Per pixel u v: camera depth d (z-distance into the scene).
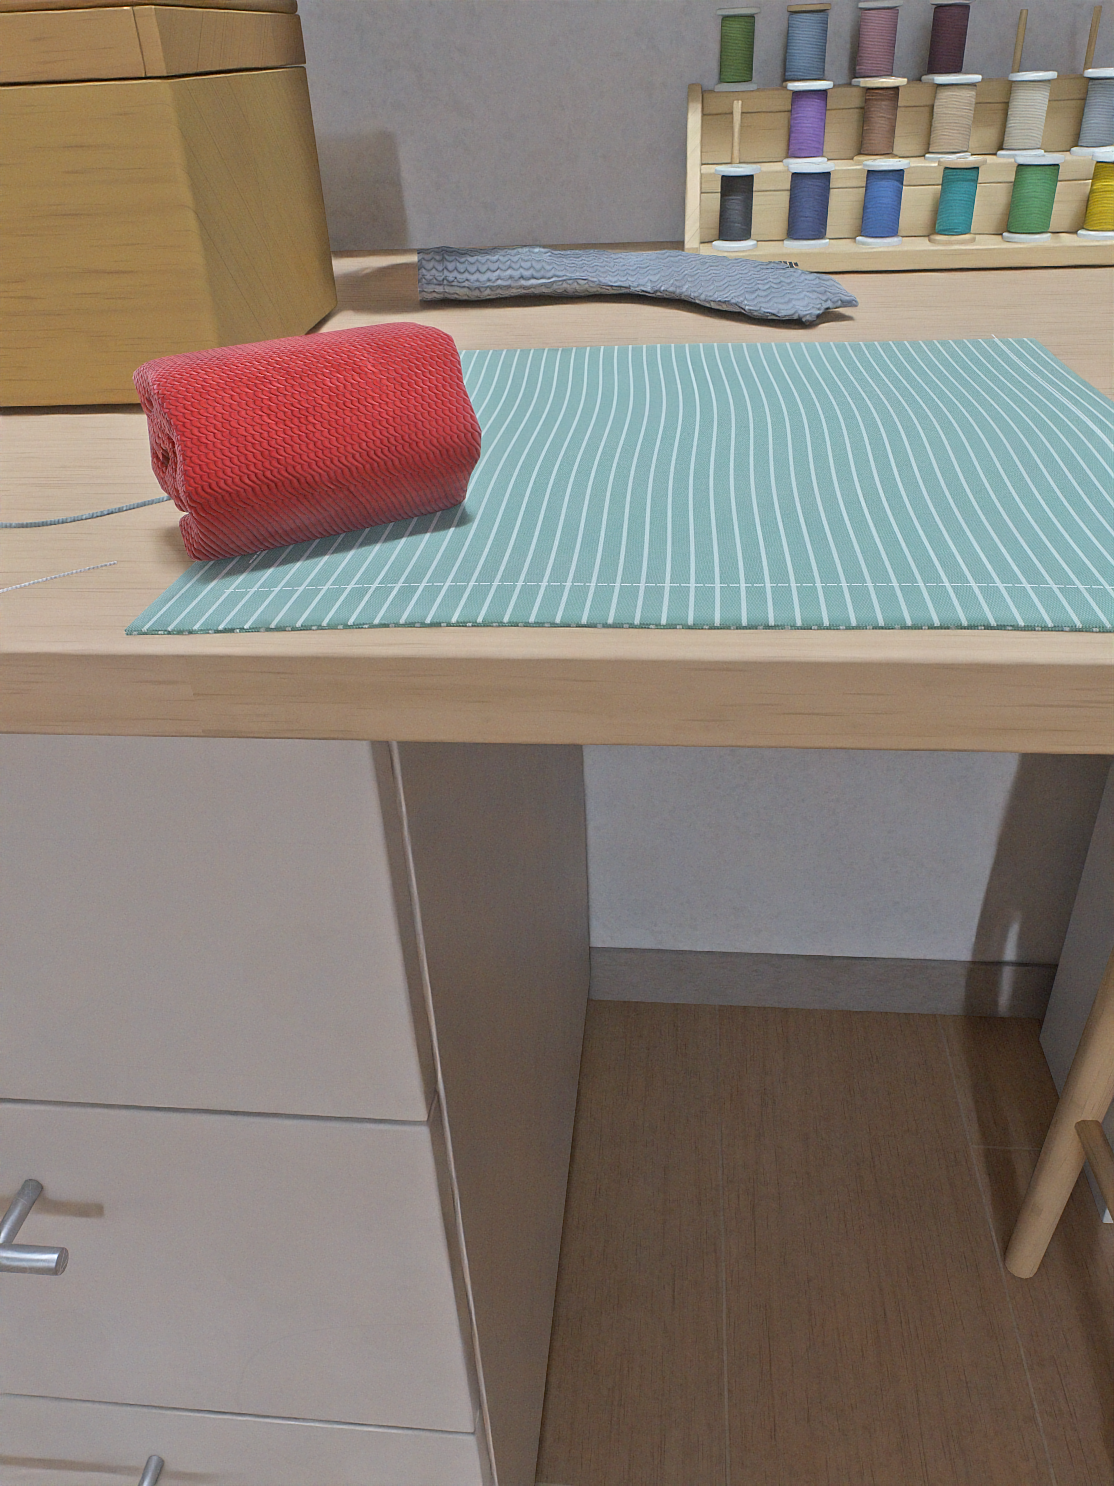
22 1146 0.443
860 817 1.069
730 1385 0.866
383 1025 0.386
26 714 0.301
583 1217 0.994
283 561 0.326
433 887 0.406
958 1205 0.989
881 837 1.078
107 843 0.355
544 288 0.626
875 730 0.277
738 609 0.287
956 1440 0.825
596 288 0.627
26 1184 0.451
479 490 0.371
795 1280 0.936
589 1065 1.141
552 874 0.795
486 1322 0.544
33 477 0.409
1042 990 1.147
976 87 0.670
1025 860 1.076
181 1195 0.449
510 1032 0.605
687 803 1.080
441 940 0.422
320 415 0.309
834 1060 1.134
